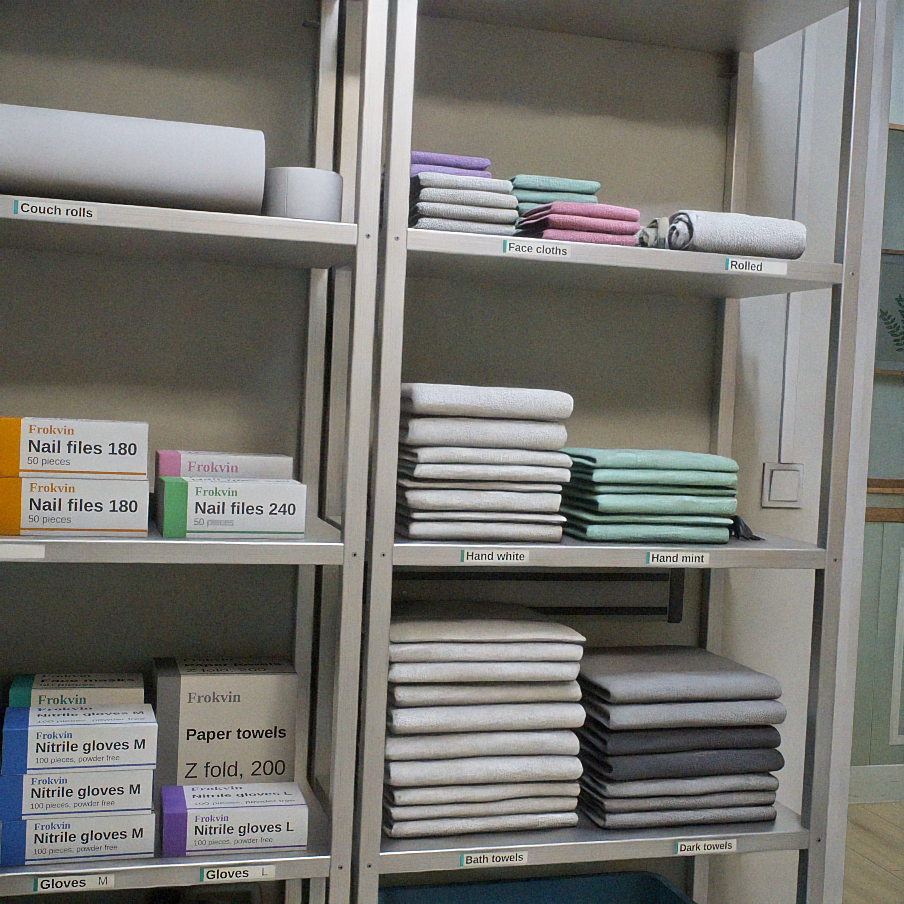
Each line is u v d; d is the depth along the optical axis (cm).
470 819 189.1
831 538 196.1
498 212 181.1
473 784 189.6
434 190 179.2
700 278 196.4
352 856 184.1
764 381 236.2
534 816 191.8
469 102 218.1
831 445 195.7
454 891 221.8
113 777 171.8
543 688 192.5
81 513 169.3
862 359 239.9
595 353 226.8
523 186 202.4
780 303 236.2
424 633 187.0
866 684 395.7
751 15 206.4
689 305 231.3
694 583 234.5
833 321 196.3
